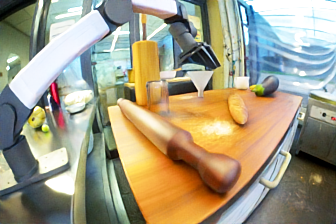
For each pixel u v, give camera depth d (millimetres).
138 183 133
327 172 569
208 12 1540
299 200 528
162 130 174
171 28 360
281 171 199
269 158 157
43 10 531
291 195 620
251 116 314
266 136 205
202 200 106
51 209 75
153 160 176
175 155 155
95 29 164
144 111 253
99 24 163
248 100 498
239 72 1854
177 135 156
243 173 132
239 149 182
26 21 863
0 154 113
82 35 152
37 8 412
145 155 188
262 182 194
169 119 334
